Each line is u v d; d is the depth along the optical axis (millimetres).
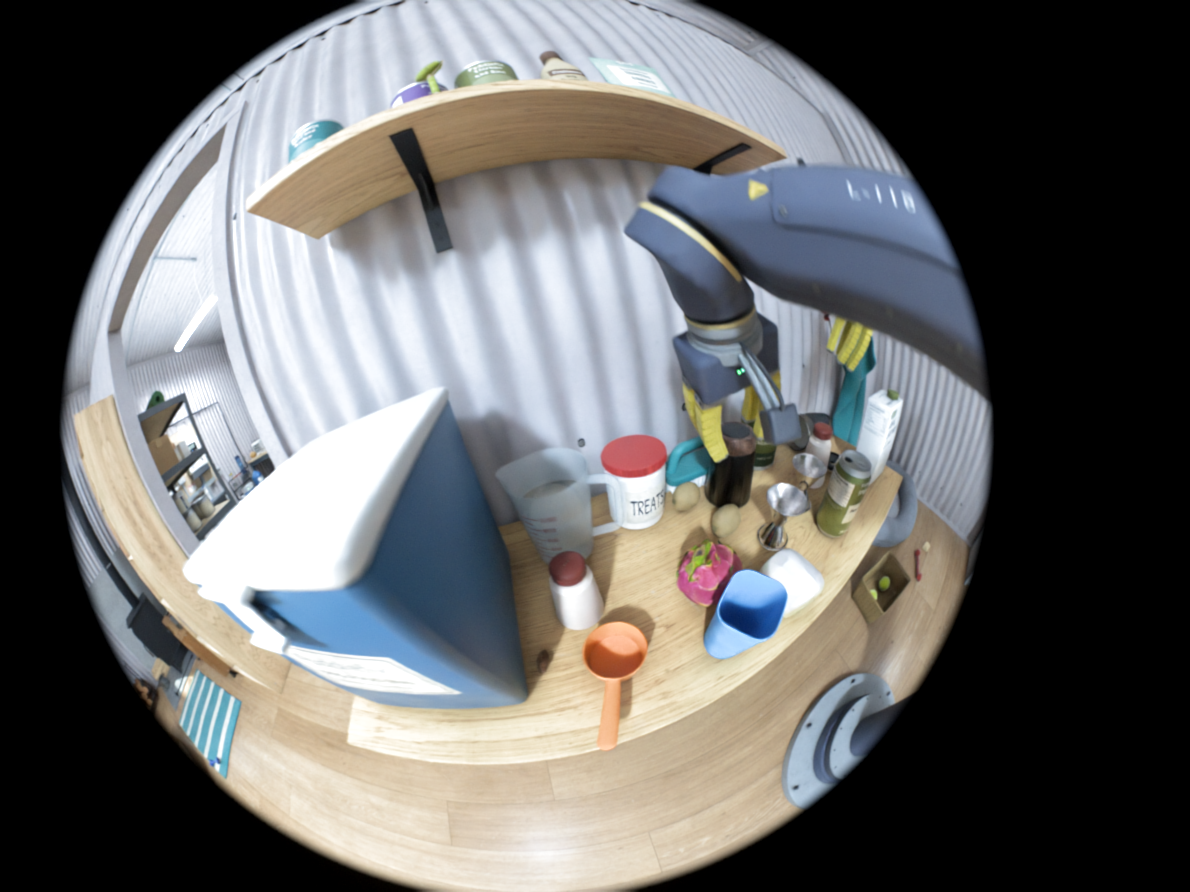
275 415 358
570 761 397
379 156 148
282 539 81
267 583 64
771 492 253
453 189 273
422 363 368
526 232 320
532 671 226
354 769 287
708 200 77
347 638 91
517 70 150
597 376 409
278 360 321
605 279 352
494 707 188
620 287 354
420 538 136
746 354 146
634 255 344
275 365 318
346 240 265
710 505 363
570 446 455
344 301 317
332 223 232
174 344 1208
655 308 375
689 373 199
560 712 172
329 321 313
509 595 303
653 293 364
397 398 376
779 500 250
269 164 138
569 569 236
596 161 271
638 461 341
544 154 237
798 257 52
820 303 59
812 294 59
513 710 183
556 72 112
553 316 377
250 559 69
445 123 133
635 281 366
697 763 238
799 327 418
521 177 273
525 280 340
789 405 112
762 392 133
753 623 158
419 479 162
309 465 180
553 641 257
